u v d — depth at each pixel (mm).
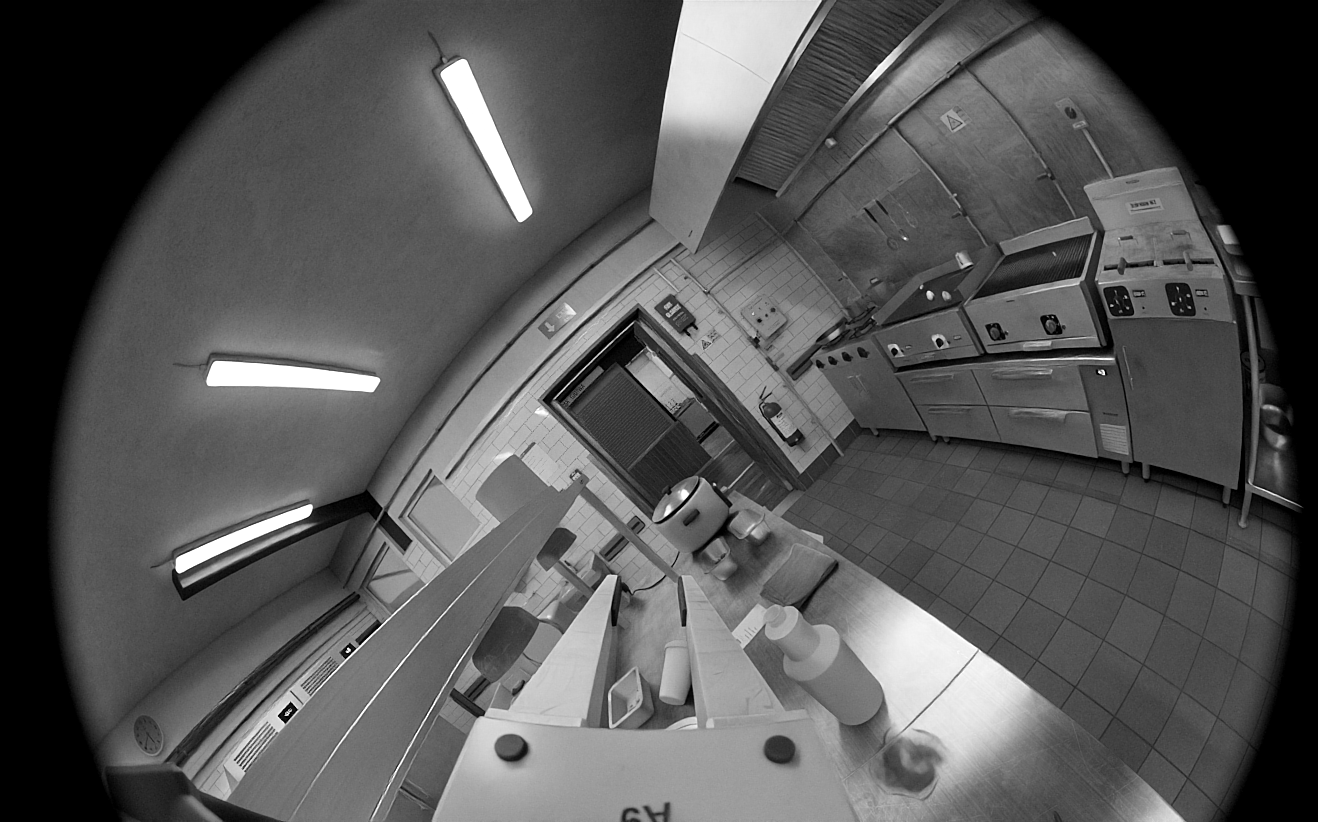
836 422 2951
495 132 794
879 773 361
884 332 1655
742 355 2721
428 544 2835
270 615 1696
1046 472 1159
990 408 1324
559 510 662
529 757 53
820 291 2640
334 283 873
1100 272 389
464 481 2687
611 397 5912
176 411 371
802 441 2959
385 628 190
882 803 324
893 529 1900
